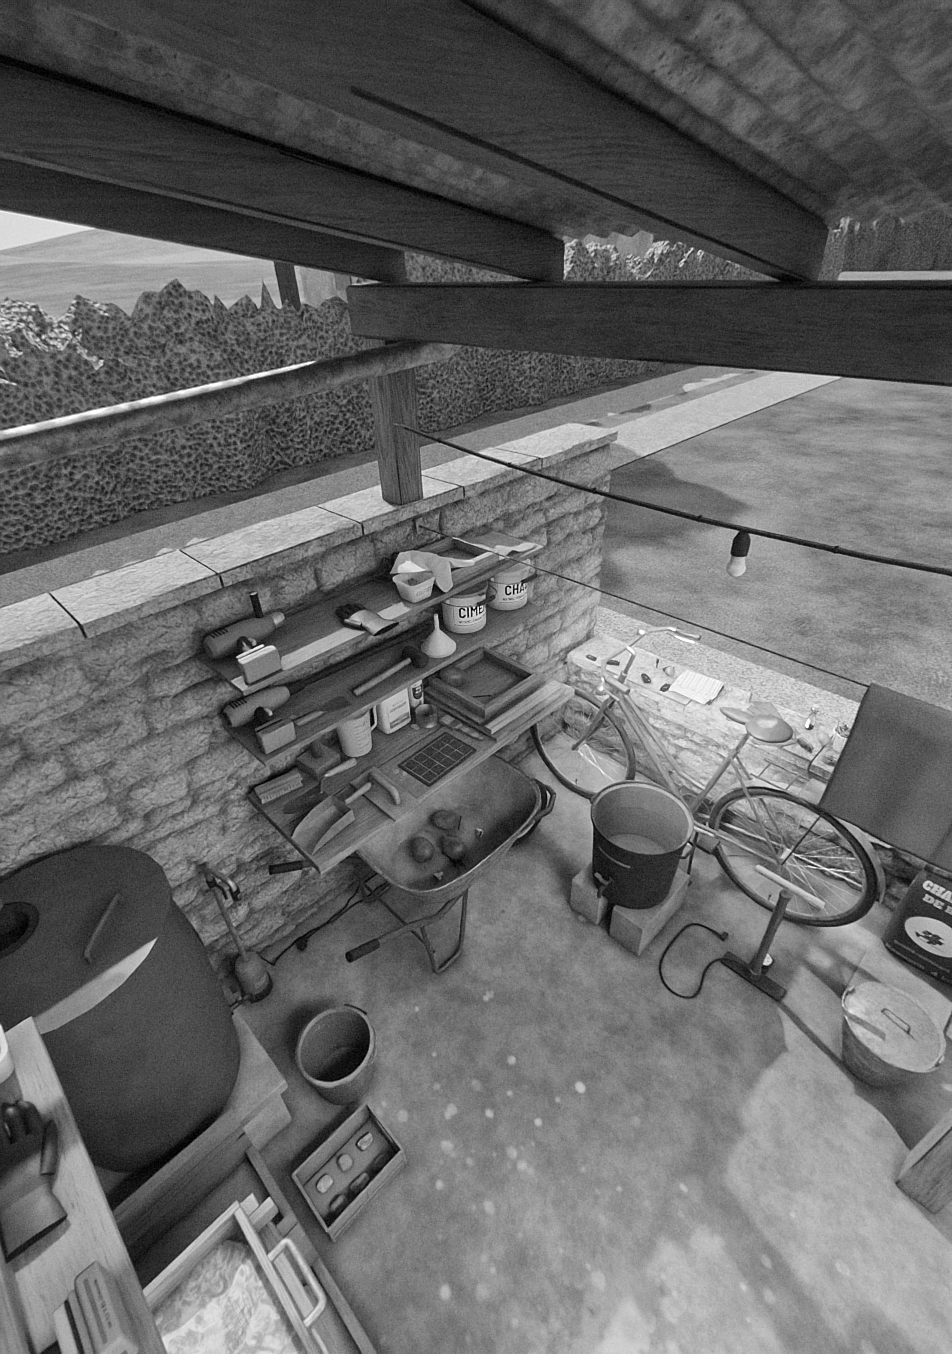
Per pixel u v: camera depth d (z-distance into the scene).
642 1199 2.037
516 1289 1.879
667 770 3.438
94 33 0.748
